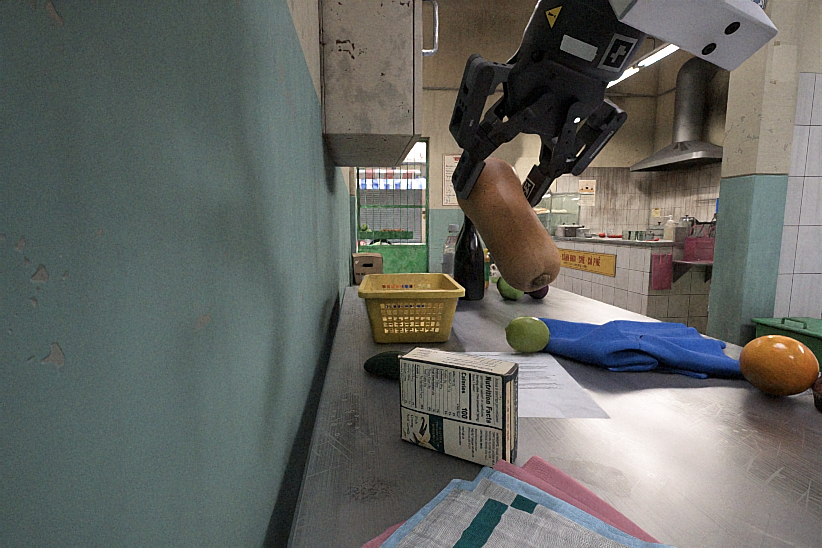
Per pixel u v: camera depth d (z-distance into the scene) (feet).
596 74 0.886
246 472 0.853
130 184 0.439
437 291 2.342
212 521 0.657
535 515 0.927
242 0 0.890
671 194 20.448
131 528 0.429
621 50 0.857
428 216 21.125
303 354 1.725
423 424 1.283
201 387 0.623
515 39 20.124
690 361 1.912
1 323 0.278
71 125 0.350
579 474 1.168
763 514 1.005
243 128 0.879
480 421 1.188
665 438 1.363
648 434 1.389
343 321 3.033
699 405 1.609
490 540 0.851
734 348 2.343
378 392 1.745
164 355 0.508
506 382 1.134
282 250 1.298
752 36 0.711
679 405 1.610
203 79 0.654
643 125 21.420
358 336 2.624
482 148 1.048
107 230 0.397
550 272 1.029
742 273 6.939
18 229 0.294
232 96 0.805
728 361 1.905
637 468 1.196
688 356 1.923
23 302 0.297
